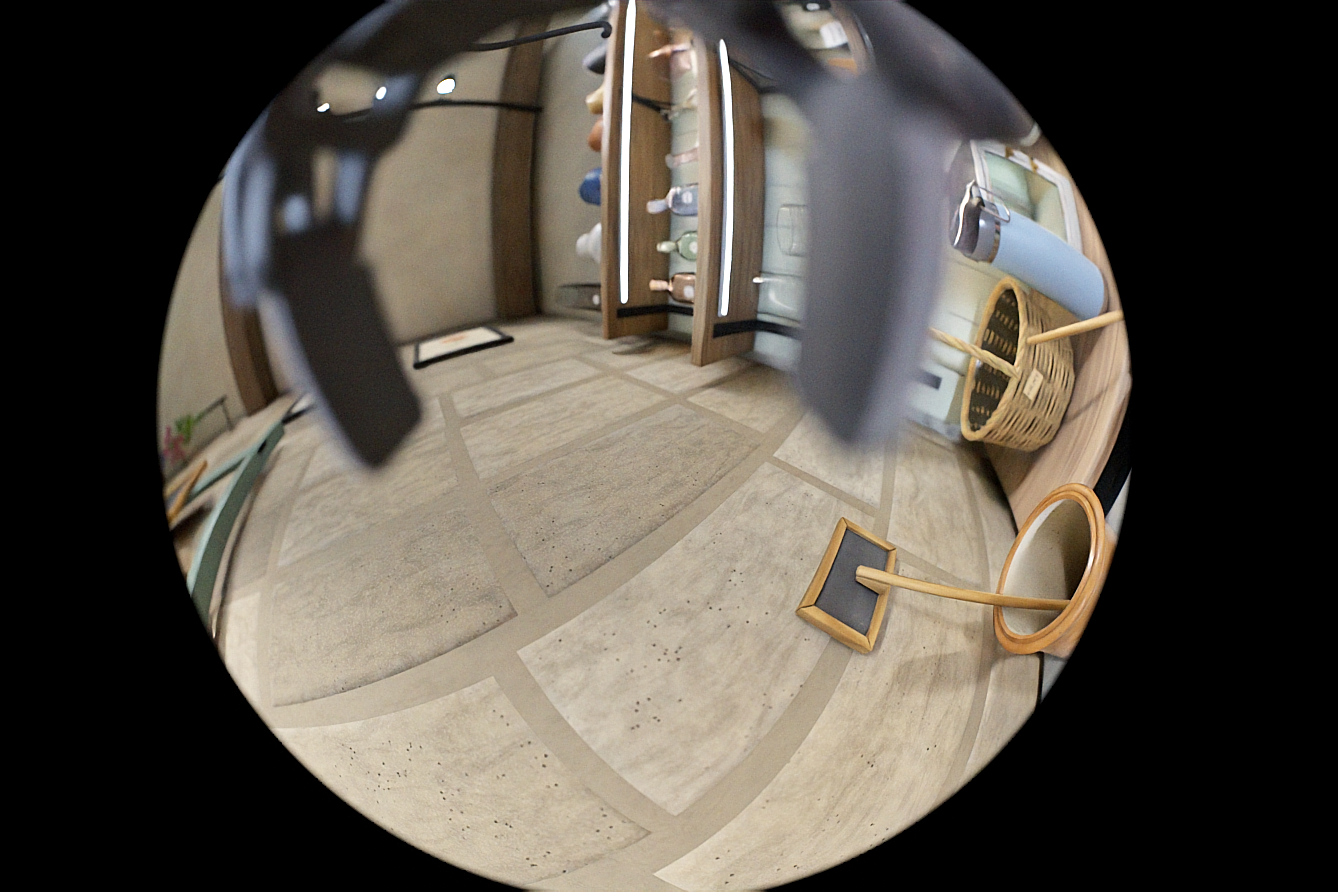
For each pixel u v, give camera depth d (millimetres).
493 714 85
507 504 256
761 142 391
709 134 305
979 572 113
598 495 277
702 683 119
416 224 910
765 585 183
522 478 293
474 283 1312
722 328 521
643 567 206
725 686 116
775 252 524
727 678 121
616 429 397
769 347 629
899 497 244
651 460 331
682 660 135
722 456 339
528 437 370
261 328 380
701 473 310
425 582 160
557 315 1450
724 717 96
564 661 131
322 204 420
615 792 50
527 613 161
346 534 171
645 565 208
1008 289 116
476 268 1281
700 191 374
